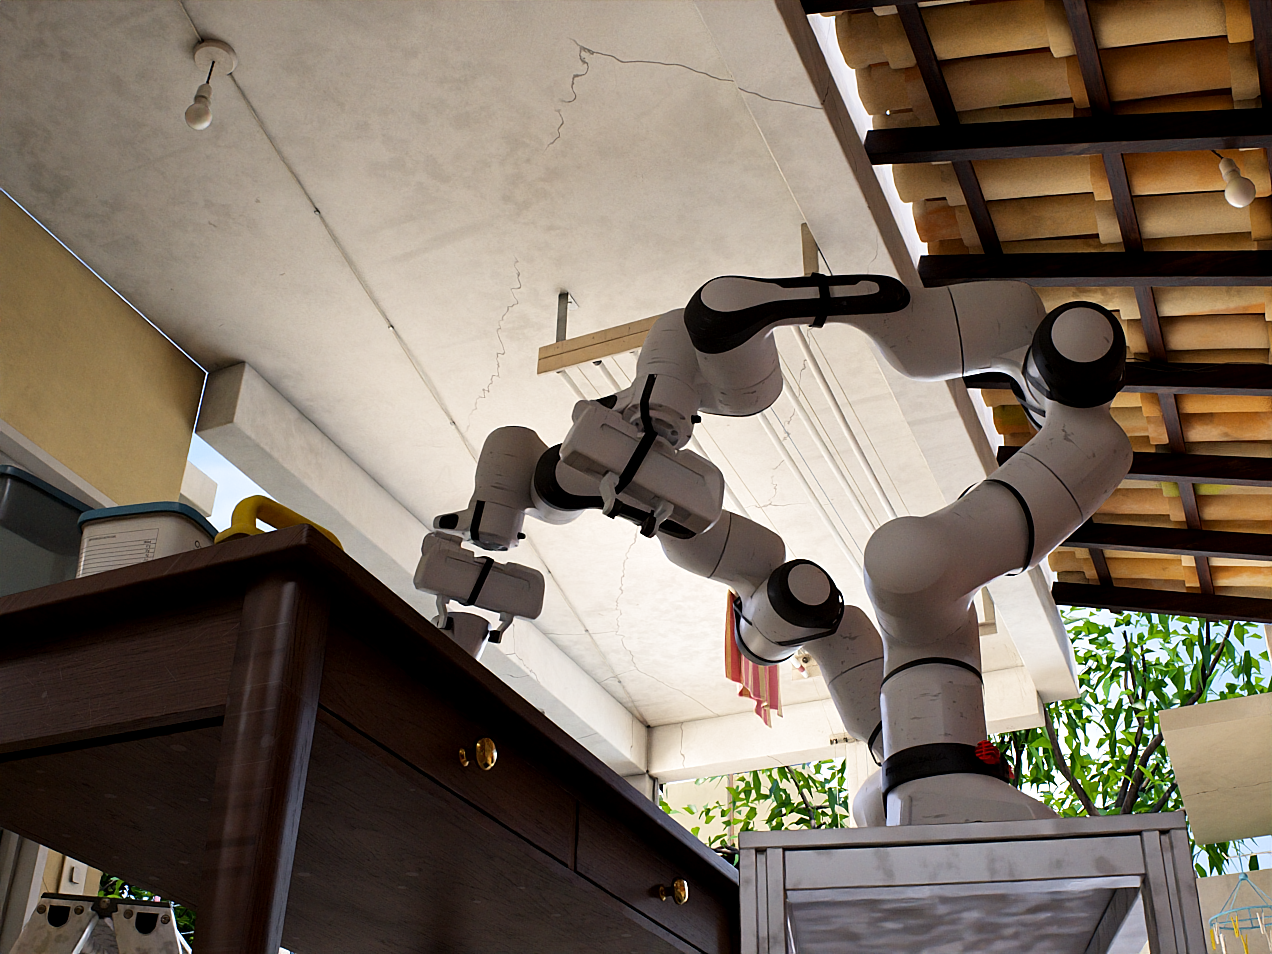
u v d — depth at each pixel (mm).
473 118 3366
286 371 4235
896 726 1471
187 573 1195
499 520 2099
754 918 1205
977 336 1637
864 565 1509
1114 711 8435
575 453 1602
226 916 1026
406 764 1290
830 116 3208
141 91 3301
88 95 3311
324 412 4412
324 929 1742
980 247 3989
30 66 3233
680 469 1660
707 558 2157
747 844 1241
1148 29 3082
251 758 1090
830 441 4128
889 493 4736
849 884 1210
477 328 4045
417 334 4073
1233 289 3809
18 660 1293
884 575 1483
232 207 3638
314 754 1240
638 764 6271
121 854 1512
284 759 1102
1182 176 3458
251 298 3949
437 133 3409
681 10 3082
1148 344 4069
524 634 5513
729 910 1969
